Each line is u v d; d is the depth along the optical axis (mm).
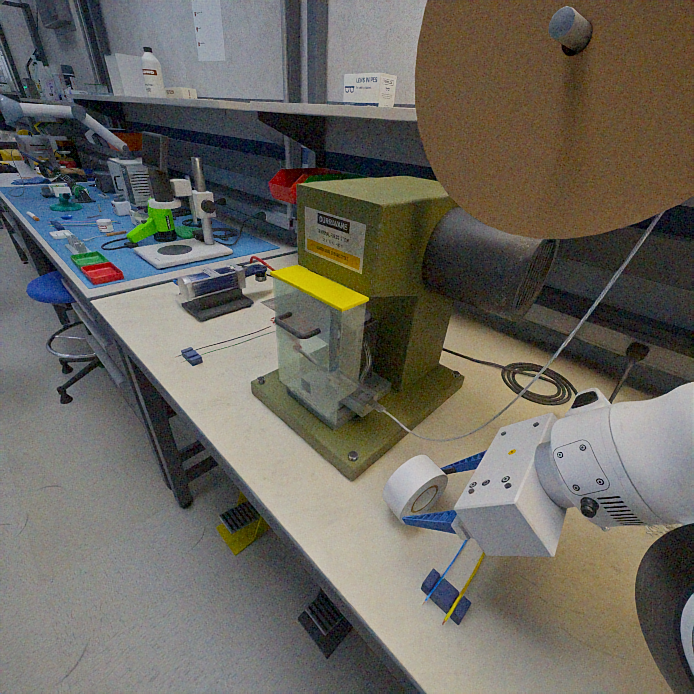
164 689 947
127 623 1063
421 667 332
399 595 381
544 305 763
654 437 231
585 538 449
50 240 1251
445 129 359
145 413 1111
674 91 242
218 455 528
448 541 434
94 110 2047
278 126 988
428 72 351
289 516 448
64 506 1355
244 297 937
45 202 1701
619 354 719
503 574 406
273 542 1291
